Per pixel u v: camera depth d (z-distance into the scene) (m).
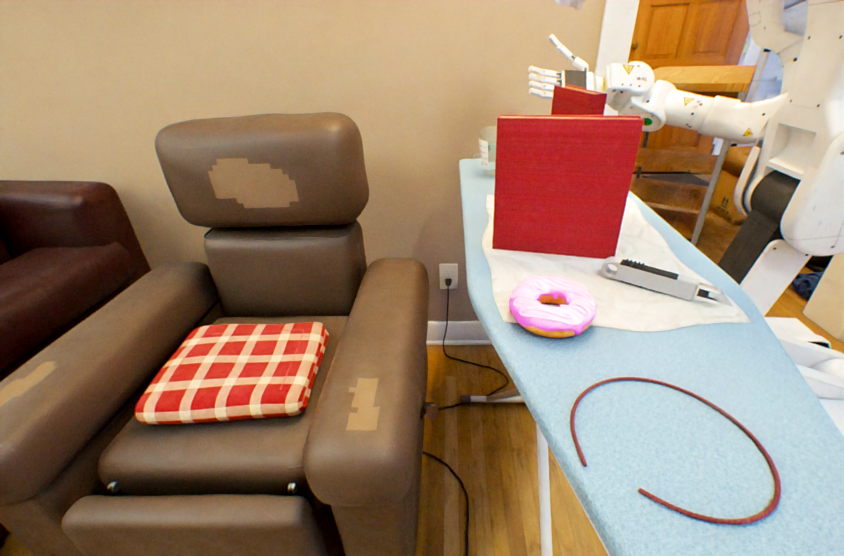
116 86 1.357
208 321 1.319
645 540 0.283
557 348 0.459
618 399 0.392
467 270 0.631
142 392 1.036
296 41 1.266
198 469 0.829
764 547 0.278
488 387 1.586
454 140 1.398
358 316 0.990
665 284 0.532
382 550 0.846
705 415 0.372
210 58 1.301
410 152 1.425
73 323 1.303
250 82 1.331
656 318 0.497
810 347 1.126
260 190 1.067
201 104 1.372
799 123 0.797
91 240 1.381
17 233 1.370
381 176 1.473
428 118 1.365
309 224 1.152
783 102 0.836
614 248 0.616
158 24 1.260
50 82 1.361
